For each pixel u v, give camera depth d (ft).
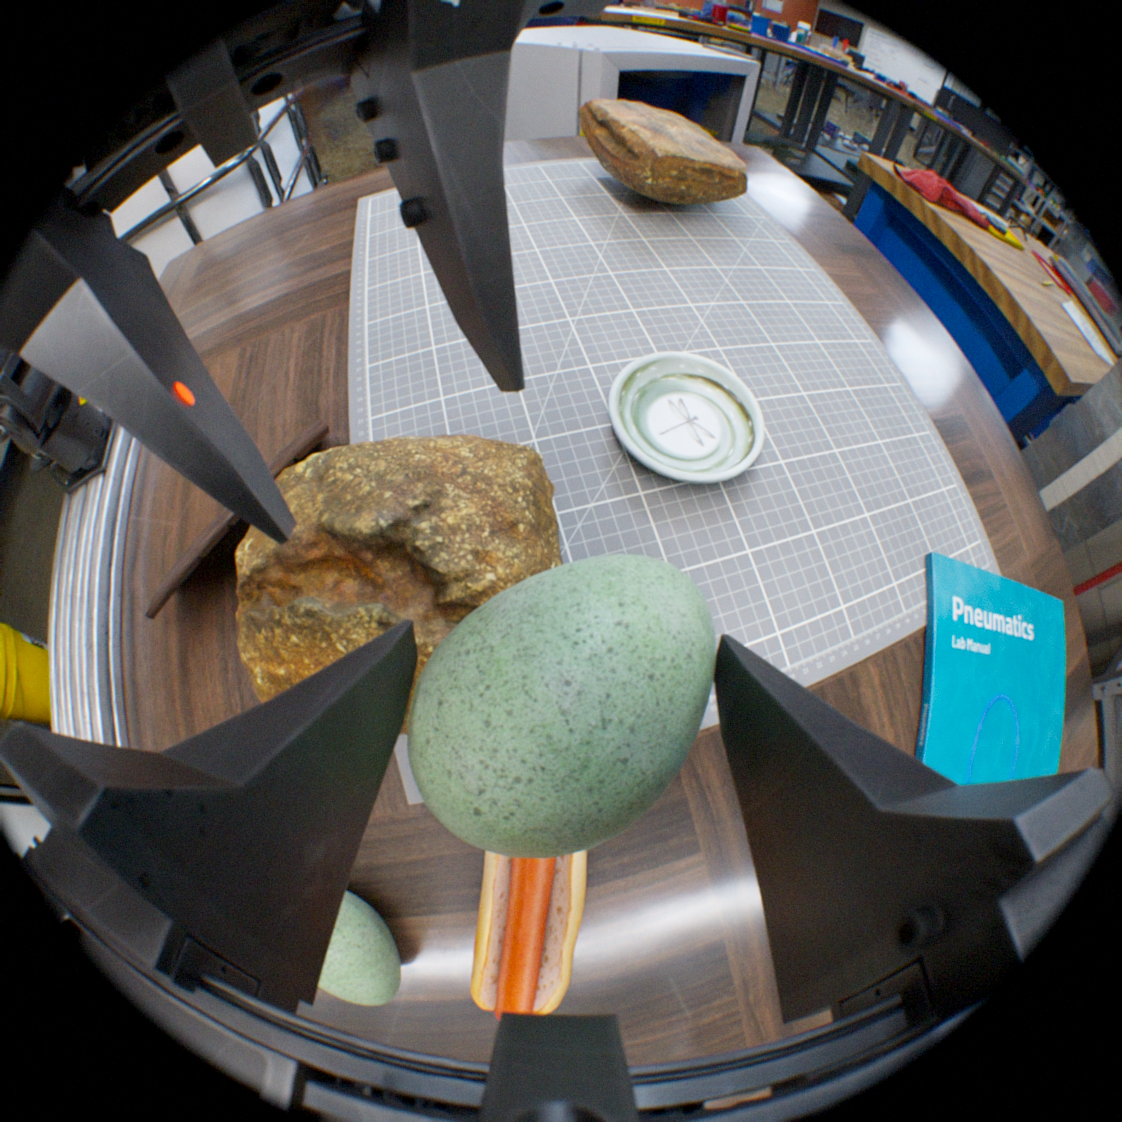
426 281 1.113
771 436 0.944
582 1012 0.558
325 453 0.677
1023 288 1.319
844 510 0.887
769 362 1.021
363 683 0.239
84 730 0.600
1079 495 0.988
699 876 0.661
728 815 0.699
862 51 10.616
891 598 0.821
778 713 0.224
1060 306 1.395
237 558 0.608
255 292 1.163
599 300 1.078
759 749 0.240
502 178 0.172
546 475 0.763
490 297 0.203
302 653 0.538
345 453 0.637
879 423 0.974
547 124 1.868
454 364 1.001
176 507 0.894
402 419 0.950
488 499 0.624
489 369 0.253
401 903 0.637
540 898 0.561
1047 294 1.405
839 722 0.201
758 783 0.236
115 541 0.821
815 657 0.784
